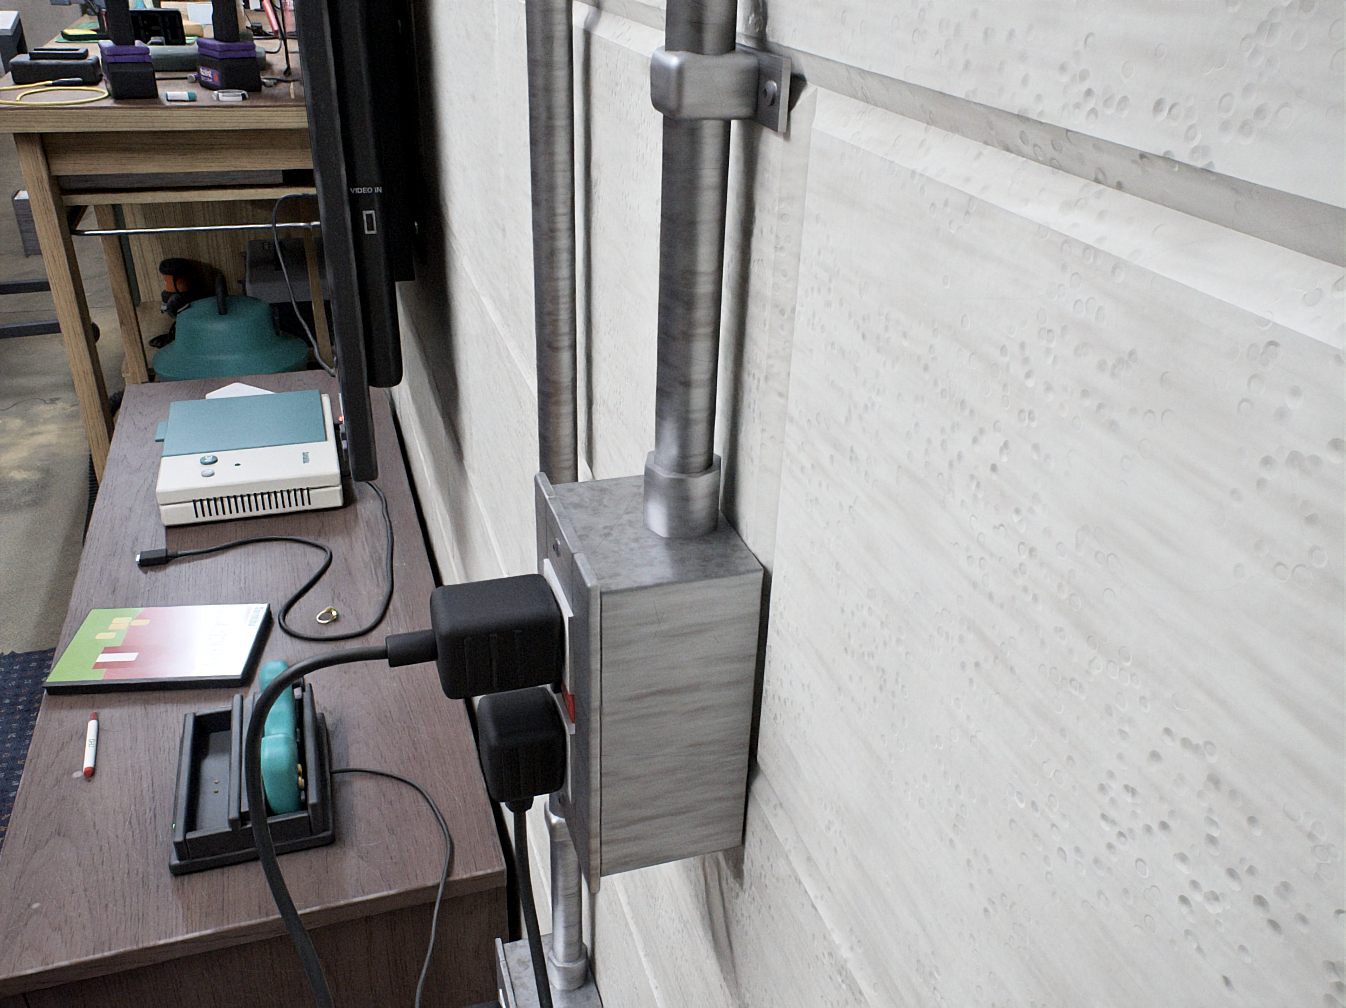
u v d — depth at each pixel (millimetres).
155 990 900
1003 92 184
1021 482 193
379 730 1092
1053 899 200
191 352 2400
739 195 299
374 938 947
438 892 917
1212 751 158
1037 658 195
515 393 686
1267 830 150
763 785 348
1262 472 143
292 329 2855
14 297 3785
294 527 1436
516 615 323
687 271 293
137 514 1454
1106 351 169
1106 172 168
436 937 969
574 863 617
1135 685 171
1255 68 137
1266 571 145
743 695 334
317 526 1440
